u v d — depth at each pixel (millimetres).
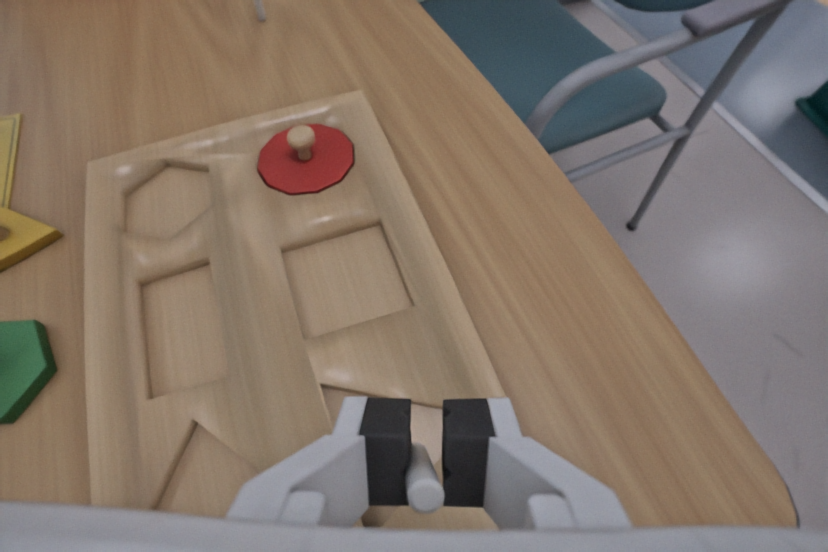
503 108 309
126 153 270
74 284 241
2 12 372
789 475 886
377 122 281
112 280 227
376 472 85
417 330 215
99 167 265
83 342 225
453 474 84
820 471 890
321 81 322
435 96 314
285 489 66
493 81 783
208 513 182
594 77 516
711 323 1056
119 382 201
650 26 1672
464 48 831
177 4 379
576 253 253
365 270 240
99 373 203
